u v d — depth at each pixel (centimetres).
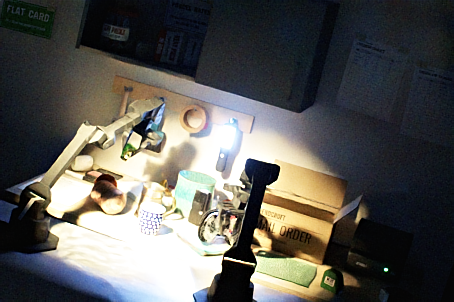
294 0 306.9
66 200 318.3
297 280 297.0
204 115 344.9
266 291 282.6
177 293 264.6
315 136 342.3
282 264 308.6
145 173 364.8
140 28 353.0
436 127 328.2
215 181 338.3
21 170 381.1
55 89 369.7
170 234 311.6
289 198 338.2
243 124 347.4
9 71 374.5
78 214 308.0
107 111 364.7
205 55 319.4
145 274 272.5
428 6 321.4
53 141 374.2
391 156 335.3
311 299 287.7
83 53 363.3
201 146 355.9
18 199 312.0
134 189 342.7
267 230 319.9
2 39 372.9
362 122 336.2
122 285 260.3
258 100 316.9
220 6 314.7
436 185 332.2
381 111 333.1
